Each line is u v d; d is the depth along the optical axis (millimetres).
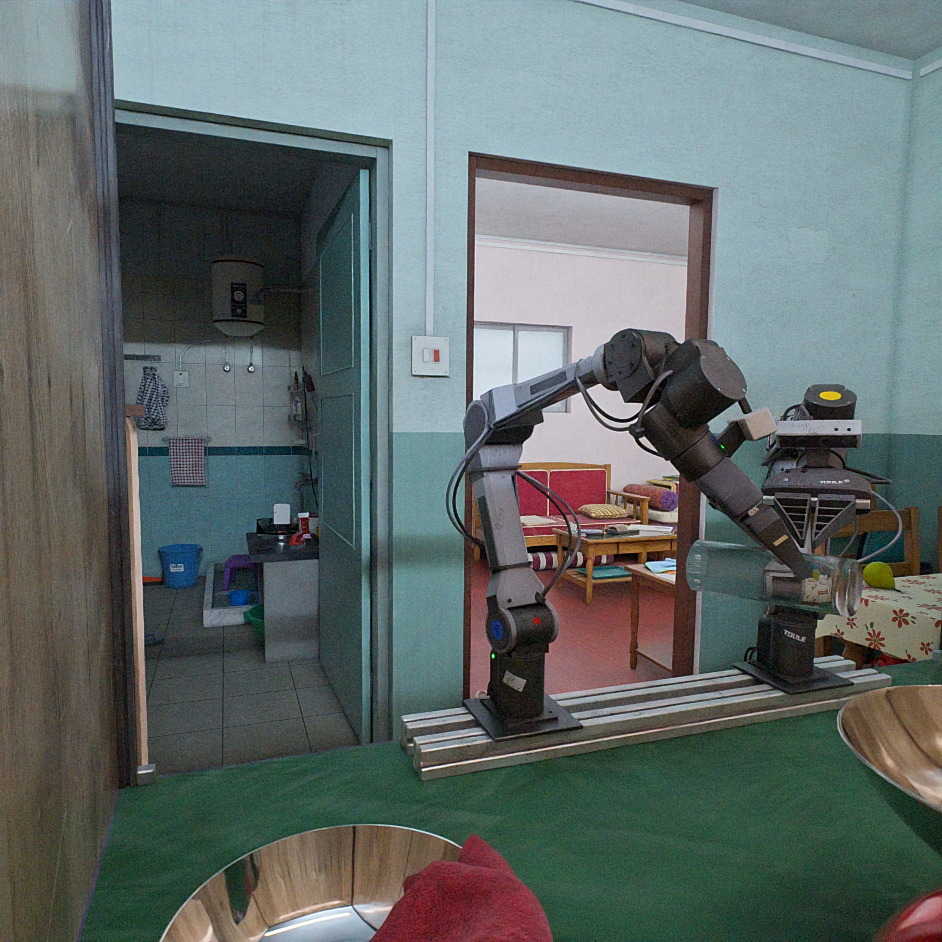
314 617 3389
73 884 584
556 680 3149
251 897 528
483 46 2227
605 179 2448
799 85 2653
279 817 774
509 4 2243
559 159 2349
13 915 424
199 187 4503
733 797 825
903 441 2910
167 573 4728
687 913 630
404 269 2205
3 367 428
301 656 3384
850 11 2498
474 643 3654
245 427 5118
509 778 863
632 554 6103
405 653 2322
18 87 474
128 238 4757
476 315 5649
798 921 622
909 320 2873
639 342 702
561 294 5886
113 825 756
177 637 3694
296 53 2041
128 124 1969
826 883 673
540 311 5835
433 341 2233
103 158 768
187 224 4872
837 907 640
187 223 4872
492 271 5661
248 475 5155
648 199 2594
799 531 750
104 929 604
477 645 3622
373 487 2360
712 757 922
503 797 820
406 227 2195
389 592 2339
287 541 3539
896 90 2815
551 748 911
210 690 2988
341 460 2696
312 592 3374
